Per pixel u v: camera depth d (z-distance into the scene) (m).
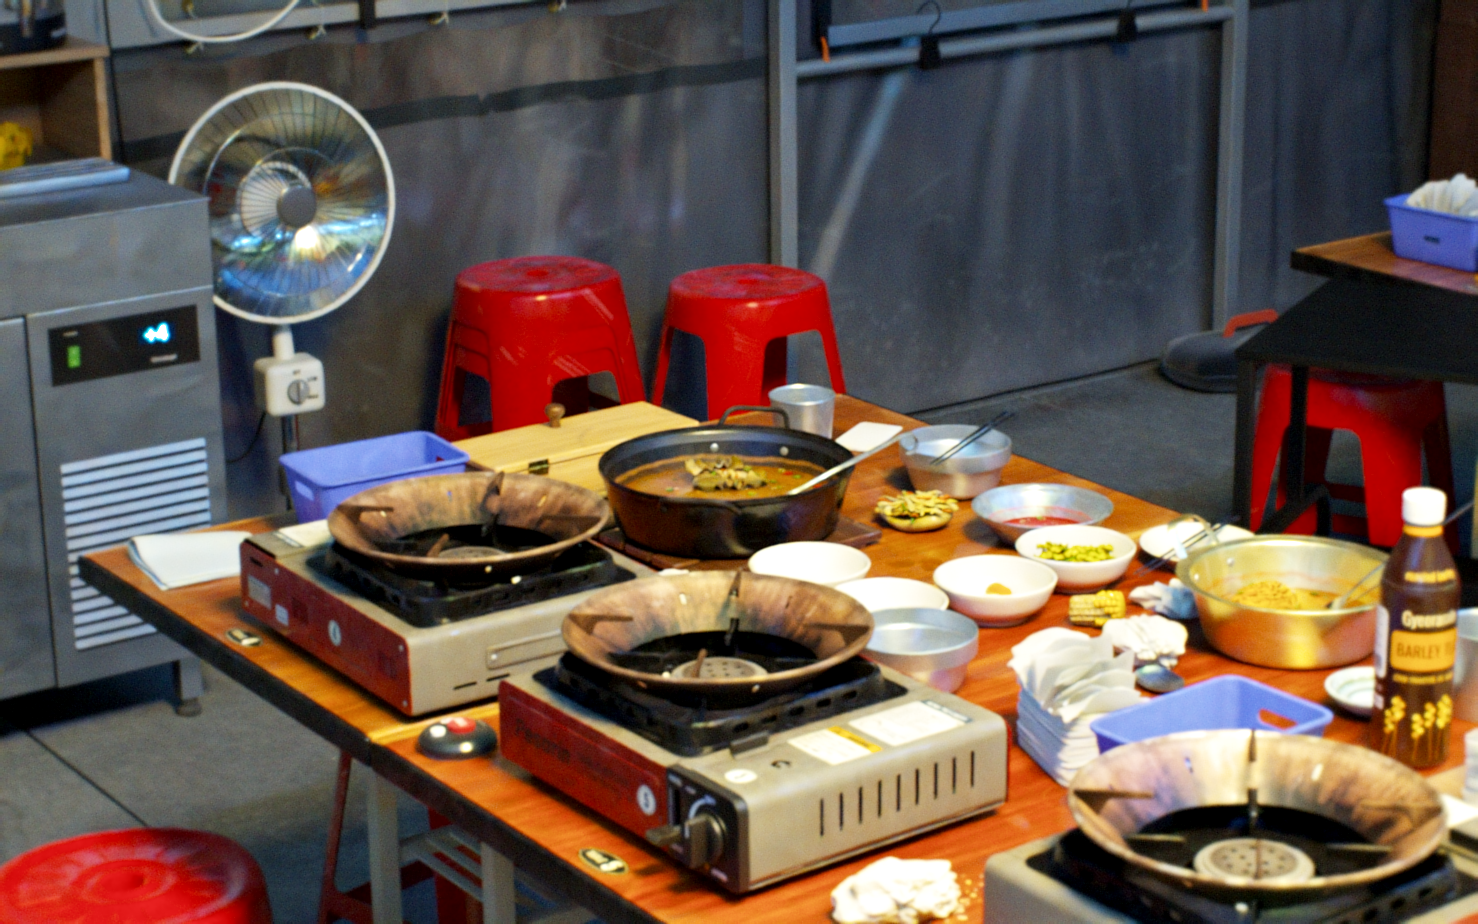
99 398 4.419
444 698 2.727
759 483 3.248
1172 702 2.545
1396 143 7.038
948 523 3.273
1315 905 2.113
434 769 2.626
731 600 2.671
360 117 4.938
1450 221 4.359
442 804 2.593
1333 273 4.455
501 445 3.357
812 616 2.632
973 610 2.933
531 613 2.764
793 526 3.109
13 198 4.455
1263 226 6.813
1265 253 6.838
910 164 6.137
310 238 4.999
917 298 6.236
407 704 2.714
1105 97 6.415
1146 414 6.305
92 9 4.918
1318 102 6.839
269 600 2.933
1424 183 7.112
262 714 4.729
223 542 3.203
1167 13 6.384
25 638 4.439
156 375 4.466
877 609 2.834
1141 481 5.855
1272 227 6.836
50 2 4.583
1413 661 2.564
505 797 2.566
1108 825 2.155
